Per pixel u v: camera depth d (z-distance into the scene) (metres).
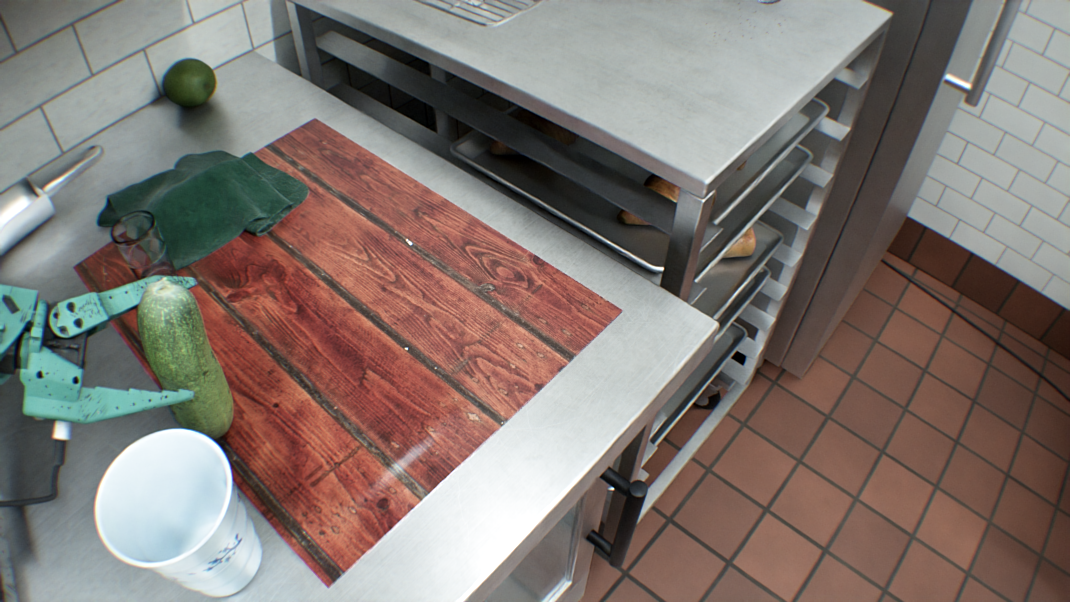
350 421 0.503
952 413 1.547
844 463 1.465
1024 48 1.316
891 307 1.775
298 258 0.615
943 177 1.658
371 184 0.685
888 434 1.512
